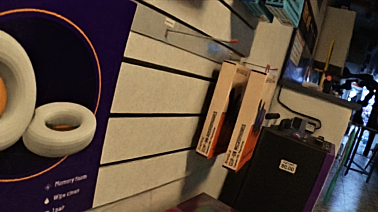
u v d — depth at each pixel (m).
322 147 0.875
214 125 0.653
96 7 0.197
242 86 0.702
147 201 0.650
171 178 0.679
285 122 0.997
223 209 0.799
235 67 0.631
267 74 0.583
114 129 0.450
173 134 0.617
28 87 0.169
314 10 1.705
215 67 0.685
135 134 0.502
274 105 1.362
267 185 0.922
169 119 0.584
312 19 1.632
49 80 0.182
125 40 0.238
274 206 0.901
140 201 0.623
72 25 0.184
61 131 0.206
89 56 0.208
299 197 0.854
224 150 0.745
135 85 0.460
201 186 0.923
